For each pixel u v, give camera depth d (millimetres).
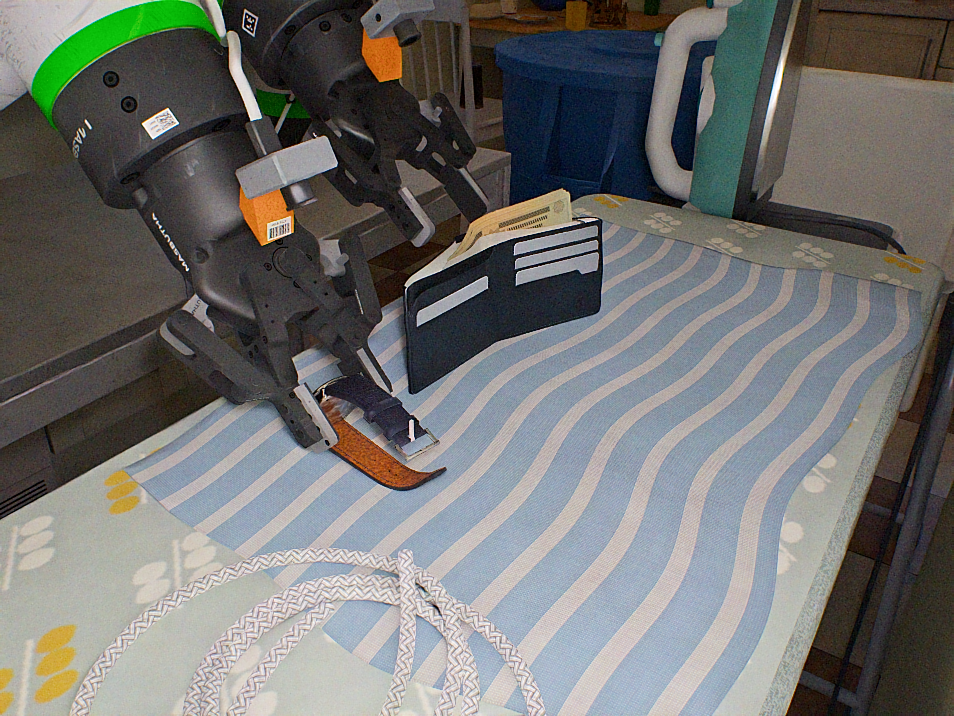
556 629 362
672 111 907
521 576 390
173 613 365
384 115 578
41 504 428
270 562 387
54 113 429
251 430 491
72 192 1002
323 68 570
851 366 576
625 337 610
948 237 1033
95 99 412
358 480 452
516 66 1851
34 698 325
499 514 429
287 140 1104
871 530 1761
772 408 527
